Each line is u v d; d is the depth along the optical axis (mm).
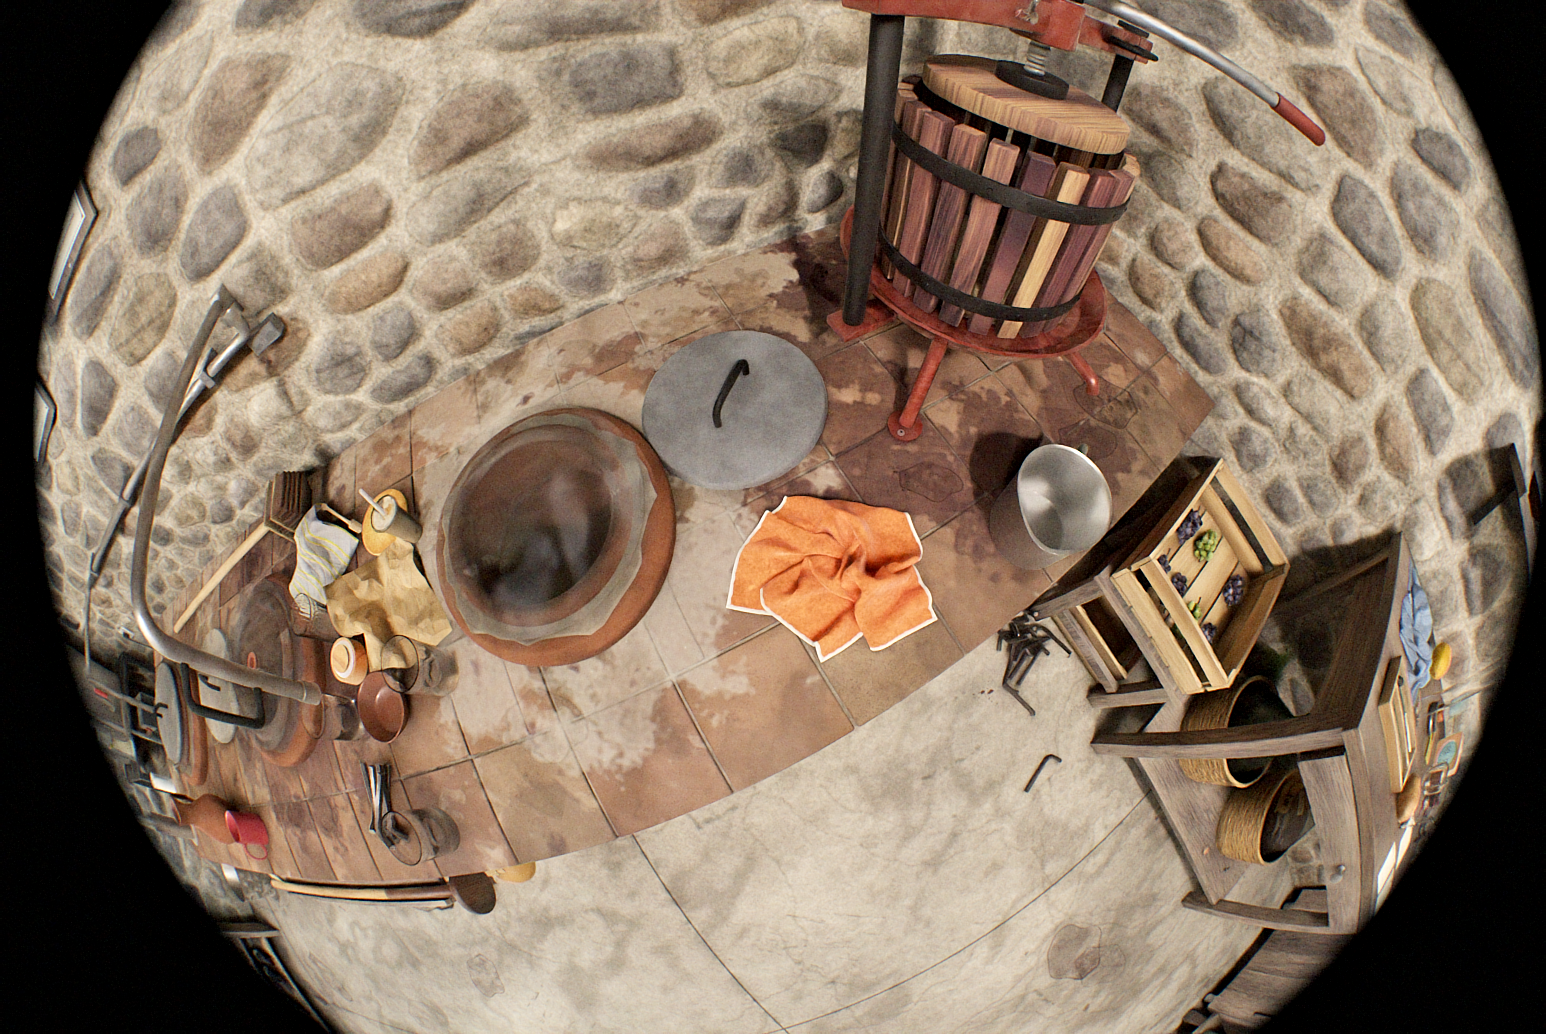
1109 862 713
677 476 685
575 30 457
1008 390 785
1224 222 600
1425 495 250
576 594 536
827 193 968
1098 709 983
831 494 685
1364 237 290
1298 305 504
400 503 659
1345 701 253
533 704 514
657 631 580
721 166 800
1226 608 734
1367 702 191
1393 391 320
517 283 762
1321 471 545
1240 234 576
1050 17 315
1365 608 339
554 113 558
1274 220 479
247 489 568
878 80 348
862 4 277
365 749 424
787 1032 487
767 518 653
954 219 495
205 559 520
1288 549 662
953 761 954
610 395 783
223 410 439
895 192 560
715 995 571
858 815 892
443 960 450
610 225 778
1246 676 819
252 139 230
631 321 879
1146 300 883
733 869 812
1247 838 436
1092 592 875
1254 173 477
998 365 816
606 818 440
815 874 805
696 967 628
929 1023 475
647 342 845
